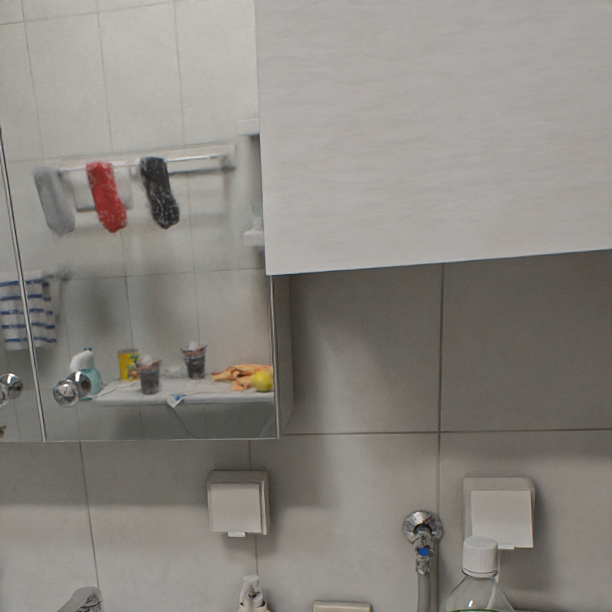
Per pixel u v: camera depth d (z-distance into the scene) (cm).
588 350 107.9
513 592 120.3
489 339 110.0
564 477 113.6
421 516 118.9
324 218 79.9
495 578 114.2
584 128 73.2
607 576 116.7
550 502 115.1
